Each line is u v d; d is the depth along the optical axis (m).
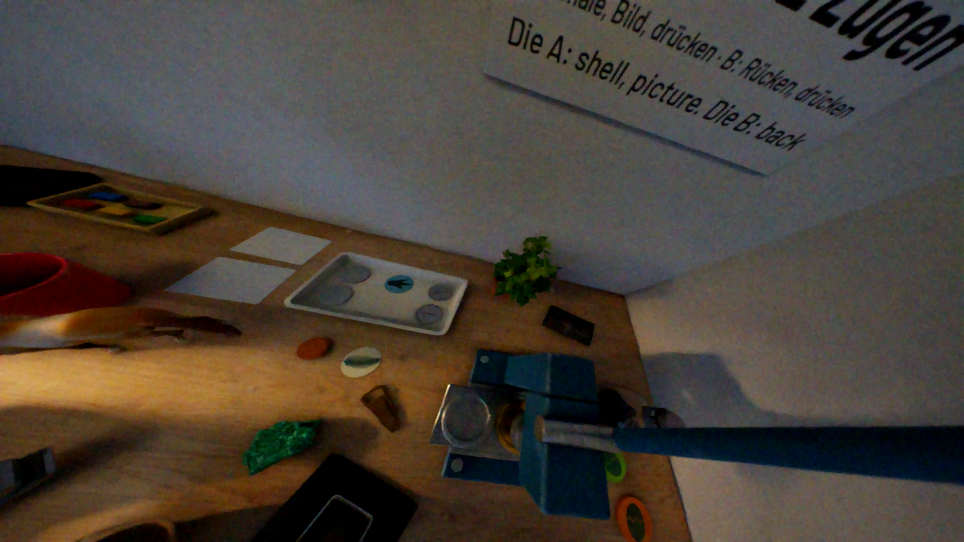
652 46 0.180
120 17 0.224
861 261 0.268
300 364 0.329
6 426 0.229
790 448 0.107
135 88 0.293
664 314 0.495
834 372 0.255
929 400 0.202
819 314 0.283
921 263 0.231
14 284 0.278
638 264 0.486
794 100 0.196
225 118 0.313
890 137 0.214
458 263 0.553
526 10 0.173
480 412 0.320
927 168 0.233
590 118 0.240
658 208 0.337
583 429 0.199
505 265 0.431
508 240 0.480
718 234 0.366
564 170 0.303
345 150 0.331
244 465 0.239
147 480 0.229
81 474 0.221
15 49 0.271
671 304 0.488
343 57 0.225
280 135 0.325
